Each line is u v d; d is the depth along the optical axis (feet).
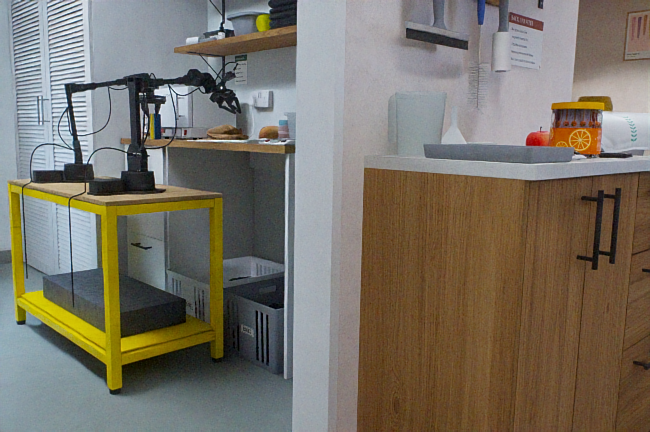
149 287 8.563
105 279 6.737
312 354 4.533
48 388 7.040
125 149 10.281
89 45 9.785
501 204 3.606
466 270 3.831
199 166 9.767
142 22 10.358
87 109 10.056
